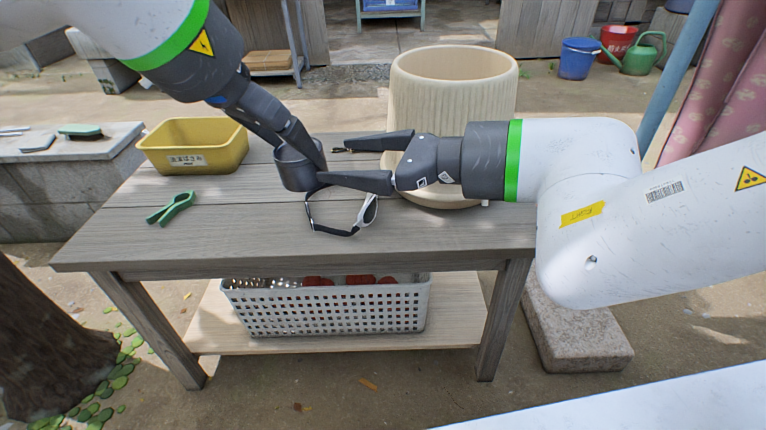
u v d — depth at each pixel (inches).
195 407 38.62
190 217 28.44
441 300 42.55
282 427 36.84
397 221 27.32
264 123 16.68
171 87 13.79
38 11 10.74
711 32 27.13
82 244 26.39
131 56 12.25
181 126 35.76
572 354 37.82
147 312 31.44
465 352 42.54
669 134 32.46
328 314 36.42
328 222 27.47
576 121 15.97
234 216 28.37
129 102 106.12
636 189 11.58
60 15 10.94
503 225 26.62
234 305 35.12
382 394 39.09
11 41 11.99
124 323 47.06
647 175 11.73
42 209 55.18
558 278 13.36
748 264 9.87
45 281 53.09
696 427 19.02
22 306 34.27
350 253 24.93
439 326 39.87
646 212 10.98
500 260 27.77
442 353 42.53
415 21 176.17
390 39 151.77
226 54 13.86
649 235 10.87
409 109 24.26
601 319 40.86
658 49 114.57
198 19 12.52
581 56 103.72
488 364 37.25
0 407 39.23
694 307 46.36
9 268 33.79
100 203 54.63
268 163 34.53
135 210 29.35
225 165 32.22
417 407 37.95
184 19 12.11
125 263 25.18
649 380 39.39
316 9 113.84
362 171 18.72
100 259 25.14
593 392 38.59
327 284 43.46
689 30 24.16
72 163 50.11
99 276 27.68
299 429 36.65
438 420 36.91
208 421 37.49
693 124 30.72
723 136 26.13
